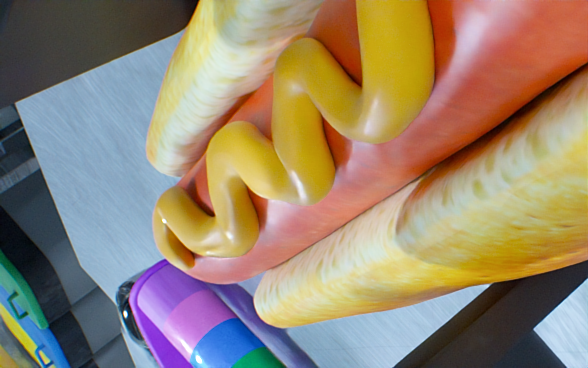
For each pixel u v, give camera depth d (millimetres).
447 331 125
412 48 82
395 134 93
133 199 379
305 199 118
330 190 118
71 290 2964
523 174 93
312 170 113
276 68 105
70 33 139
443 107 93
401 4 79
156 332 373
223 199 137
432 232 113
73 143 395
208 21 125
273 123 110
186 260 163
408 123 91
